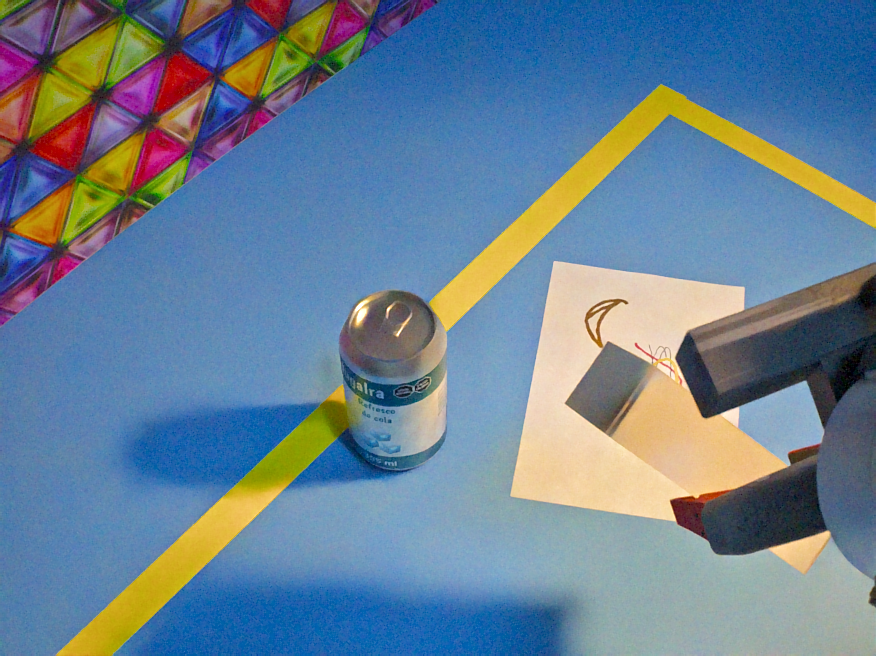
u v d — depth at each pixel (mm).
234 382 841
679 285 888
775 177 962
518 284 893
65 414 825
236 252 919
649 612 722
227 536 762
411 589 737
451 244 919
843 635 704
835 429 410
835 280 458
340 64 1052
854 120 1008
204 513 774
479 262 907
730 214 935
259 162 982
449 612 726
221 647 713
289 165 979
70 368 851
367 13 1042
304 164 979
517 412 820
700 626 714
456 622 722
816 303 454
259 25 937
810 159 976
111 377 845
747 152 980
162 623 723
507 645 711
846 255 906
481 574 743
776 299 456
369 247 919
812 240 916
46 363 854
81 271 911
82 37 794
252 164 981
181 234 933
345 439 809
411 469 793
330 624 722
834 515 405
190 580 742
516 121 1007
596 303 879
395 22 1083
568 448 800
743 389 441
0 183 803
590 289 887
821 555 741
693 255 908
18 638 715
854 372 449
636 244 916
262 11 930
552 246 916
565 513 769
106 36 811
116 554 754
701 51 1068
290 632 719
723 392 439
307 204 950
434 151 985
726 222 930
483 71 1051
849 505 391
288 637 717
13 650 709
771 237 919
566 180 961
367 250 917
